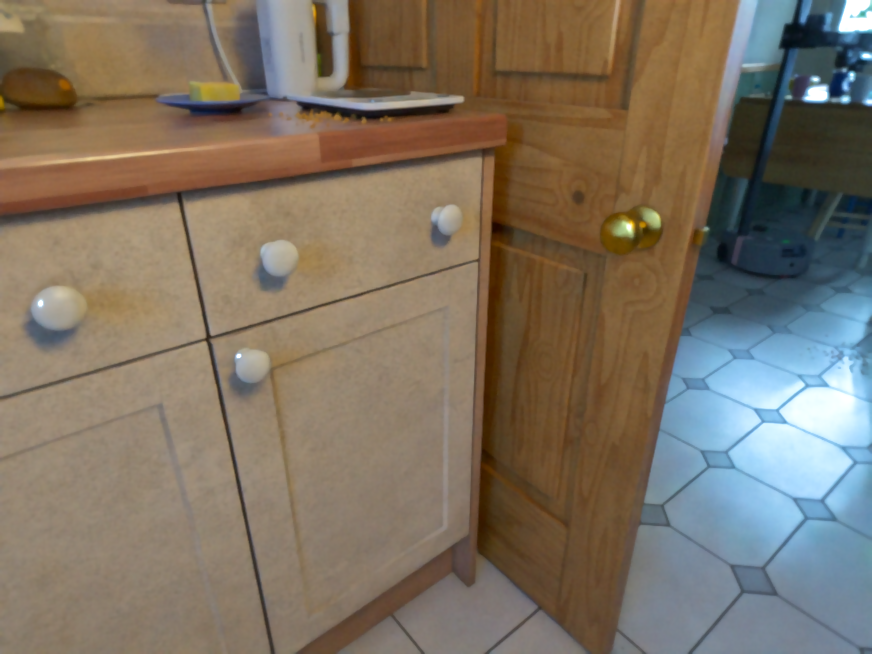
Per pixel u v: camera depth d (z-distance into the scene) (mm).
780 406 1733
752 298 2469
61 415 540
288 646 857
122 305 539
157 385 588
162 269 551
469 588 1151
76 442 563
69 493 576
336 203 646
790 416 1685
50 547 584
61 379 529
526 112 785
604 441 847
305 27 903
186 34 992
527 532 1067
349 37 1073
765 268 2655
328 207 641
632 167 684
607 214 730
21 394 517
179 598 709
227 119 688
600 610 967
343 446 792
